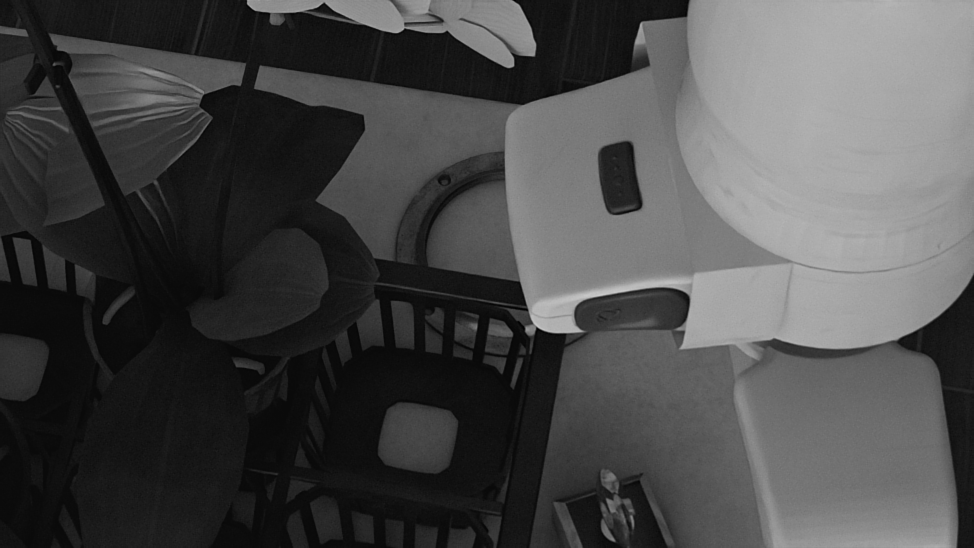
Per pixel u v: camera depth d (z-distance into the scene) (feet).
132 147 4.275
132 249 4.230
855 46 1.998
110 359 4.466
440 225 4.940
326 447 4.696
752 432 2.454
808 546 2.404
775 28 2.032
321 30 8.060
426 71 7.959
